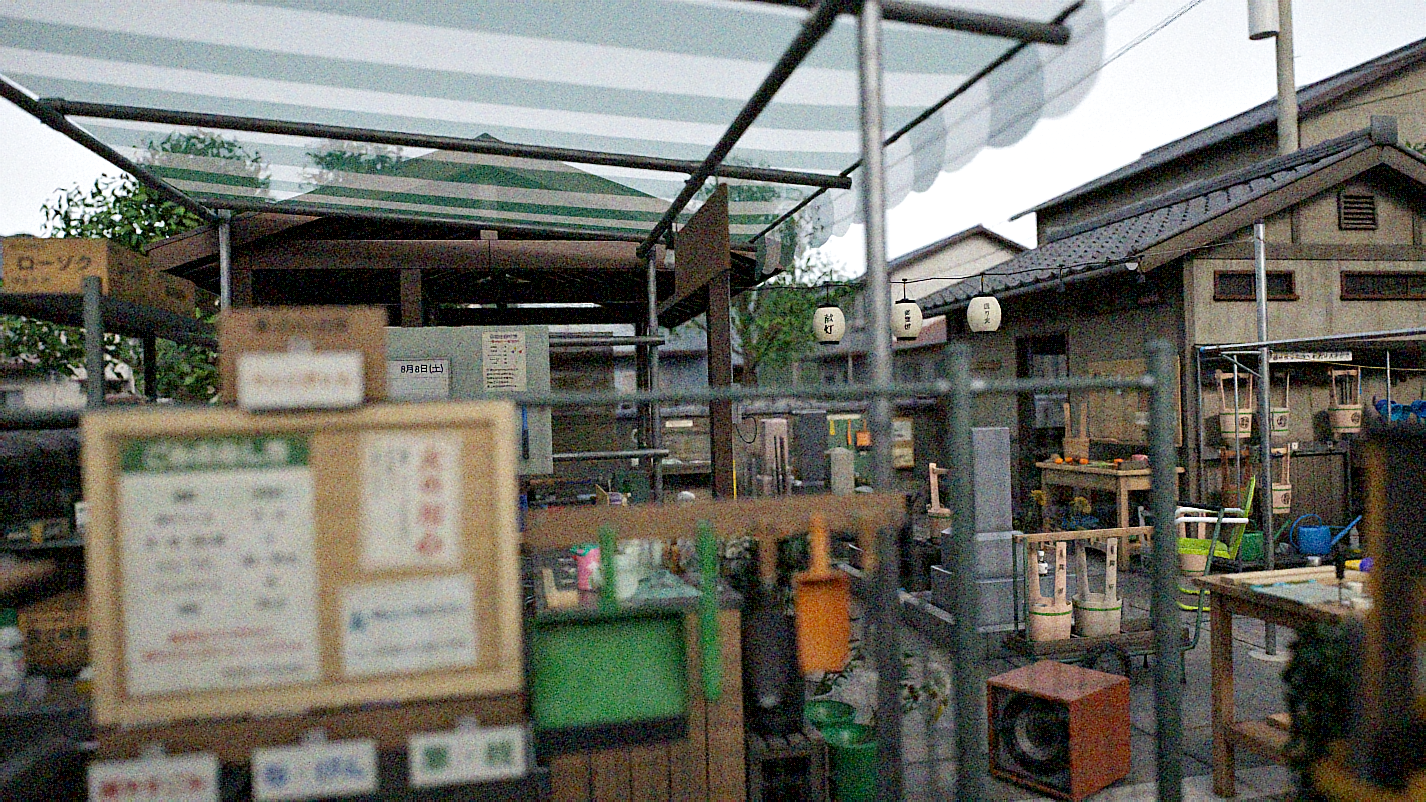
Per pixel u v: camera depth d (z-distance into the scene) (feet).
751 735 9.377
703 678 4.917
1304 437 24.652
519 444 15.153
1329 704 5.222
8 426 8.151
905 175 9.857
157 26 7.241
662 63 7.652
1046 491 27.242
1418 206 25.424
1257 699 13.755
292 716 4.634
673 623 4.984
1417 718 3.273
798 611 5.001
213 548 4.564
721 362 16.647
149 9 6.944
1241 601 10.170
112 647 4.447
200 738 4.532
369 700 4.691
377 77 8.147
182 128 10.302
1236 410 22.557
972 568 5.465
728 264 9.413
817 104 8.571
